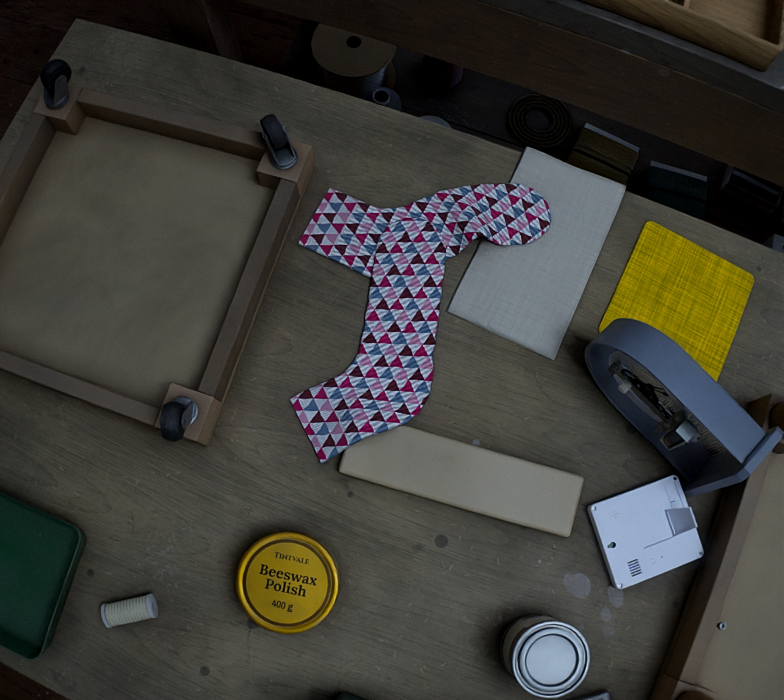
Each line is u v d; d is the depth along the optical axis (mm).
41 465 807
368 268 868
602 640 765
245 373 839
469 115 1359
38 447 812
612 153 1325
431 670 756
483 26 747
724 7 671
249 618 768
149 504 798
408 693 749
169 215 876
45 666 746
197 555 785
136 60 949
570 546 792
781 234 1307
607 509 787
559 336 853
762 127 717
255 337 850
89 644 755
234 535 791
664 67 699
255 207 880
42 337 834
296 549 739
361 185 902
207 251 864
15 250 863
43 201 880
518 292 866
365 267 868
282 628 717
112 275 855
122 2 1712
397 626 768
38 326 838
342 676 753
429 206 890
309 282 868
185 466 810
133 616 742
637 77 729
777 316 865
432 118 1300
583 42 712
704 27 636
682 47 663
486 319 857
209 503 800
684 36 659
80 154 898
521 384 839
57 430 818
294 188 844
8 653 748
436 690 750
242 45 1675
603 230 889
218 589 775
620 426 828
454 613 772
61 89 852
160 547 786
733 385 841
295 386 836
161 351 832
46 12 1707
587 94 789
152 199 881
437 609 773
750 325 861
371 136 920
